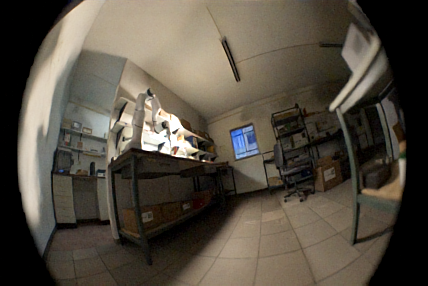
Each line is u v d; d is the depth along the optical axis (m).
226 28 1.441
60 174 0.769
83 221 1.233
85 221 1.282
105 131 2.296
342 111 0.348
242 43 1.749
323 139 2.175
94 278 0.242
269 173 3.327
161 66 1.939
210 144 3.789
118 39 1.042
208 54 1.936
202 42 1.662
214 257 0.771
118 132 1.226
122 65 1.538
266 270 0.477
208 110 3.907
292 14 0.969
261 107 3.668
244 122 3.872
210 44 1.727
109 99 2.132
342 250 0.237
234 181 3.657
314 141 2.269
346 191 0.782
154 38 1.343
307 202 1.221
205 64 2.162
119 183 1.173
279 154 1.671
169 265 0.681
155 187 1.727
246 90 3.182
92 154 1.755
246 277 0.475
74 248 0.383
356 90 0.193
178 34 1.415
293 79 2.723
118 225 0.942
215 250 0.877
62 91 0.619
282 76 2.638
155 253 0.850
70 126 1.210
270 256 0.596
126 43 1.190
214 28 1.426
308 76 2.509
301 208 1.144
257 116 3.699
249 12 1.135
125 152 0.833
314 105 2.828
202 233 1.310
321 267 0.262
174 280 0.508
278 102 3.422
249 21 1.299
